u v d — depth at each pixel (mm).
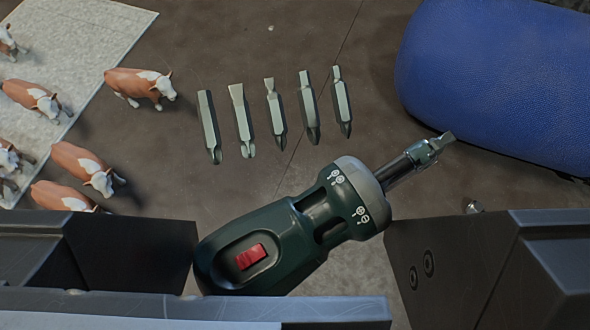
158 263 105
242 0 661
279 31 622
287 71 584
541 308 53
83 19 655
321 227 139
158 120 553
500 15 380
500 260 65
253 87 572
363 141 526
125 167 520
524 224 60
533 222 60
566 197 480
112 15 656
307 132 155
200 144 532
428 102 443
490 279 68
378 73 578
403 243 127
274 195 496
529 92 379
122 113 561
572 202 477
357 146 523
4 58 622
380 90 563
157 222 106
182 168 517
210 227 479
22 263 53
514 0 394
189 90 575
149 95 514
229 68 591
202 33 627
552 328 52
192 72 590
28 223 59
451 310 86
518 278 60
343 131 157
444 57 398
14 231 59
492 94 393
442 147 143
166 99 569
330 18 633
